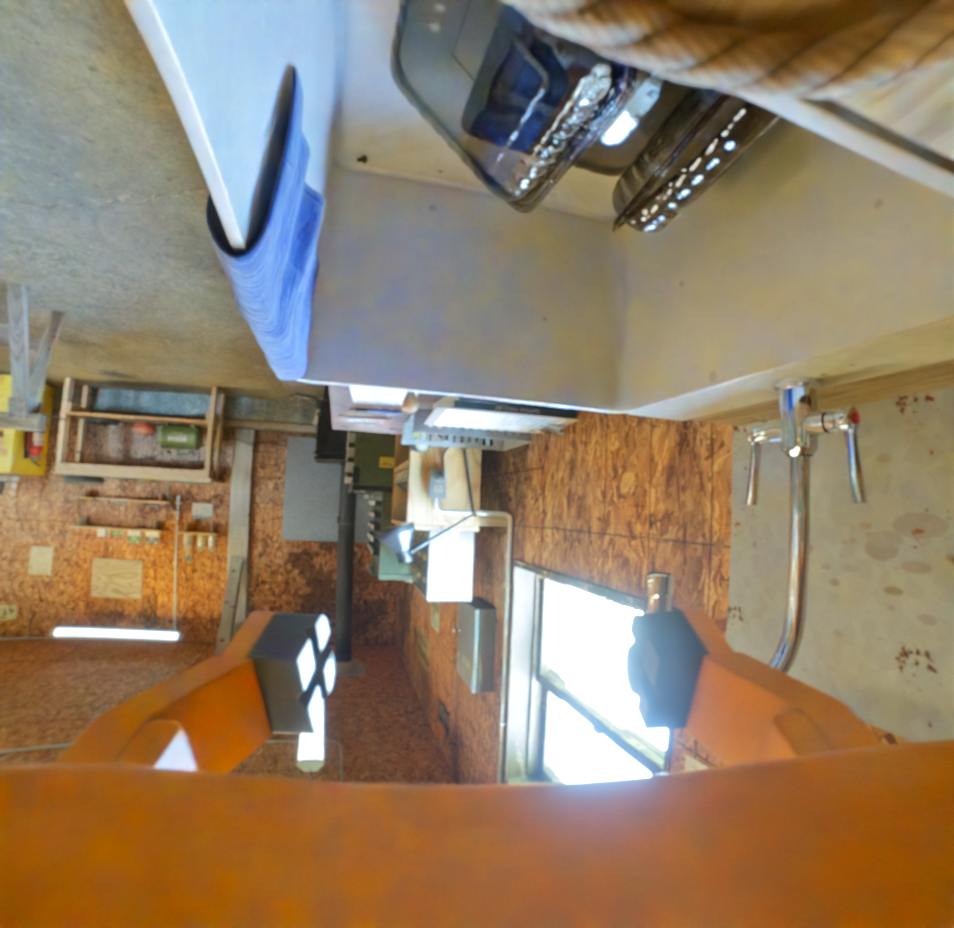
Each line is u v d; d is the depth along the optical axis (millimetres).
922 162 173
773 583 738
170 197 1477
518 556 1867
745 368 511
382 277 645
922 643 504
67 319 2564
